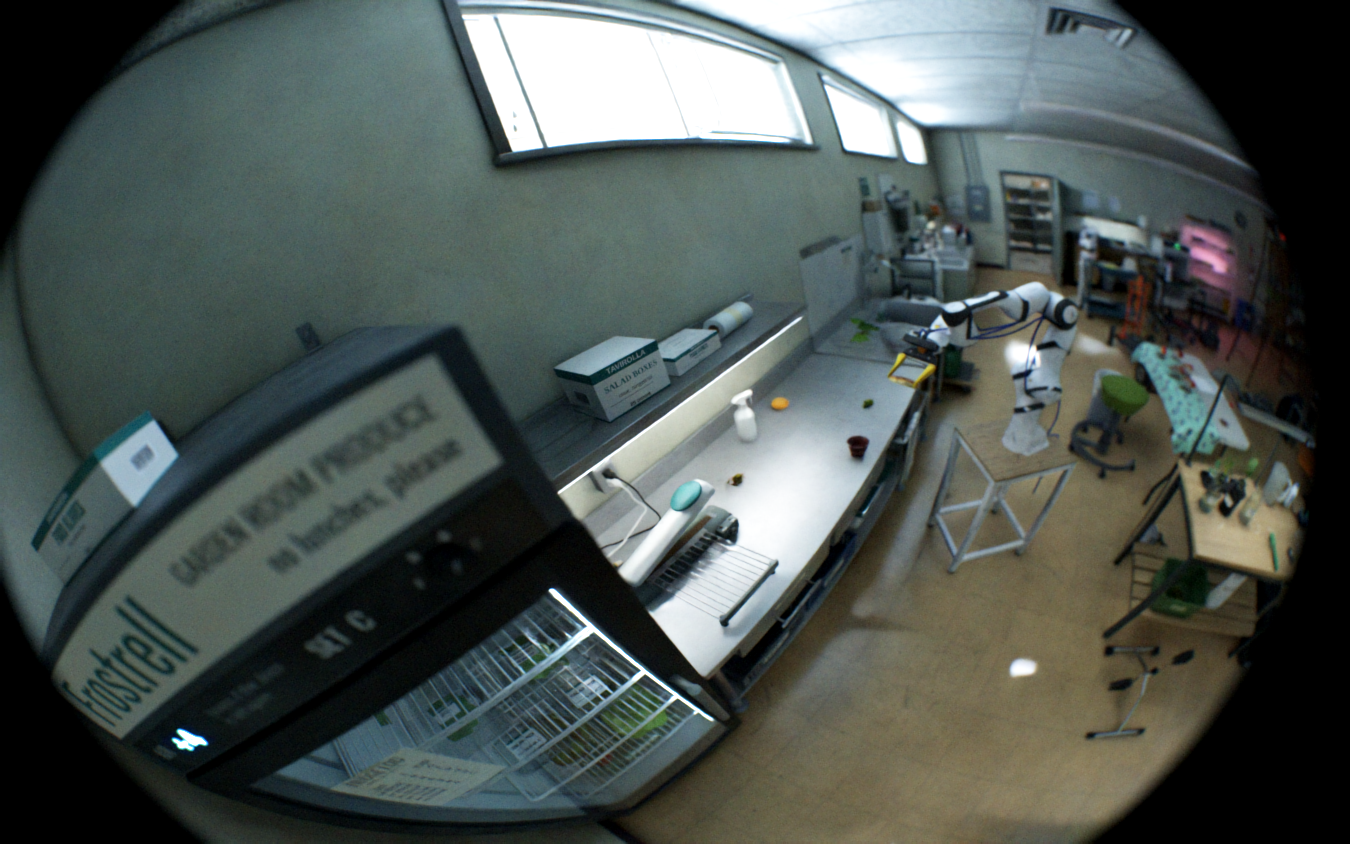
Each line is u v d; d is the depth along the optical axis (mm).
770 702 1258
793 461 1365
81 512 83
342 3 266
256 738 123
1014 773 477
